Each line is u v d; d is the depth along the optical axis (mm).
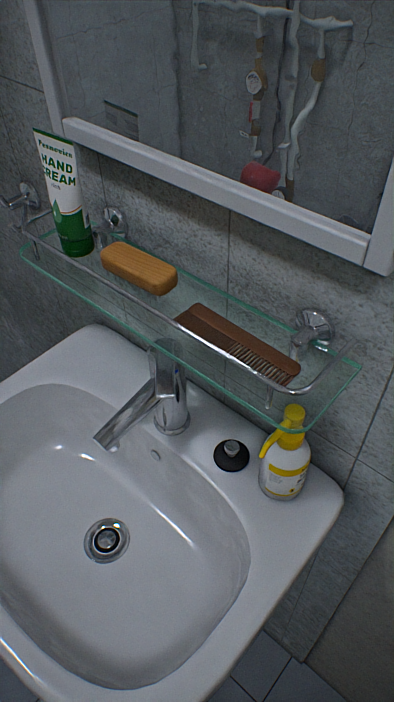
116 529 729
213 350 439
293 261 468
